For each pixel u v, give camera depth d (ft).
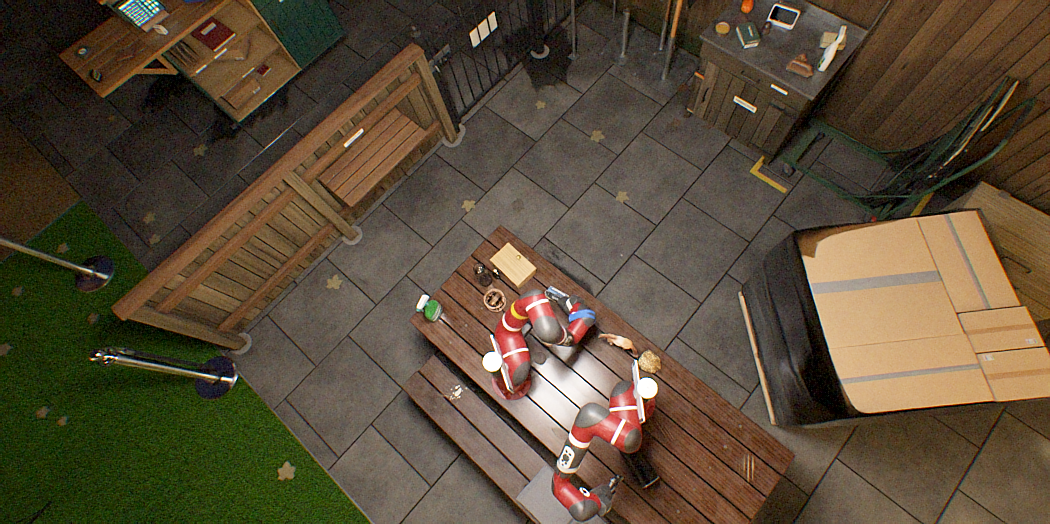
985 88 9.801
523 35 13.588
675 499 8.101
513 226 12.806
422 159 13.737
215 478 11.269
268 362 12.081
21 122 15.394
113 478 11.461
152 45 11.763
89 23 16.672
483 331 9.344
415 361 11.793
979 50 9.361
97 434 11.848
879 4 9.910
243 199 9.817
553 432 8.618
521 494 9.225
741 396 10.924
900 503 9.978
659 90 13.856
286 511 10.901
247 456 11.379
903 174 11.942
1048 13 8.312
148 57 11.640
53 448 11.820
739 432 8.372
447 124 13.116
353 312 12.350
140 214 13.879
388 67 10.708
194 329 10.690
